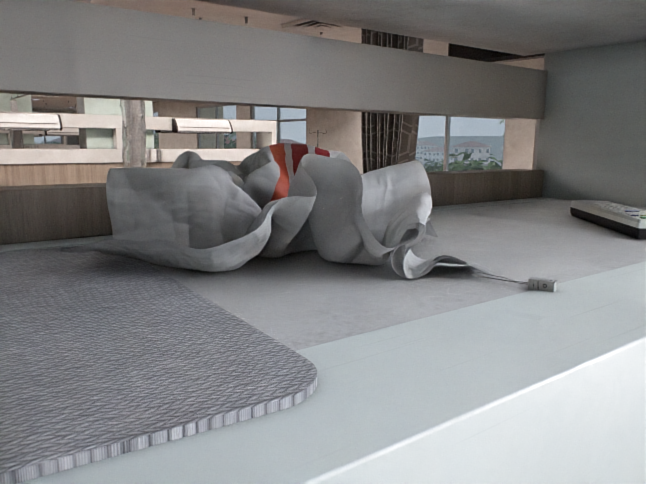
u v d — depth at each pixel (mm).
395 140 2570
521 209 866
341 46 742
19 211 534
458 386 229
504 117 973
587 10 699
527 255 506
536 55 2080
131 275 395
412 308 340
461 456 206
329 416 203
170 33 604
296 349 271
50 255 462
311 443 184
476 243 565
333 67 739
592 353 266
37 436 179
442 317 319
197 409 198
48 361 240
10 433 181
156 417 192
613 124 947
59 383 218
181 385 217
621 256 505
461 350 268
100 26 562
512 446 226
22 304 323
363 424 197
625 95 928
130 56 583
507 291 381
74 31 548
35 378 223
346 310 335
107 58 570
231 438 187
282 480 164
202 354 249
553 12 711
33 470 163
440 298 362
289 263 464
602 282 404
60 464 167
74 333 275
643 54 900
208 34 630
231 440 186
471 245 554
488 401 215
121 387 215
